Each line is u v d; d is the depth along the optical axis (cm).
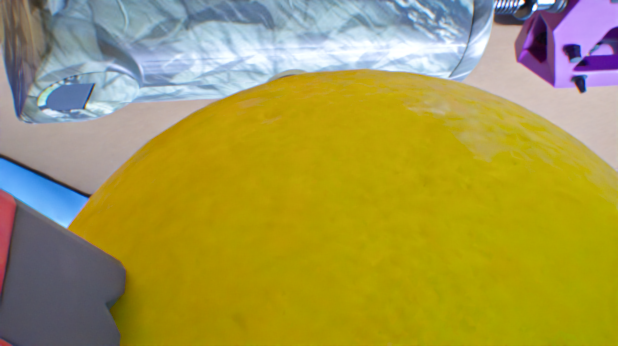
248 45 36.4
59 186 58.3
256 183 13.1
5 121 53.7
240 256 12.6
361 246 12.4
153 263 13.0
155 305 12.7
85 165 58.0
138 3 35.3
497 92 59.6
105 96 36.3
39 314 11.8
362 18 37.1
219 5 35.9
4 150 55.6
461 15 37.9
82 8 34.9
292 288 12.3
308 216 12.7
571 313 12.4
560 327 12.2
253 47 36.5
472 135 13.5
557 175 13.4
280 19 36.4
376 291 12.2
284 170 13.1
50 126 54.7
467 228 12.6
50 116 36.7
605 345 12.4
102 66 35.1
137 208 13.6
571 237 12.9
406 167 13.0
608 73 53.9
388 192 12.8
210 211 13.0
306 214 12.7
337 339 12.0
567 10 49.4
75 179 58.9
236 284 12.4
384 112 13.7
